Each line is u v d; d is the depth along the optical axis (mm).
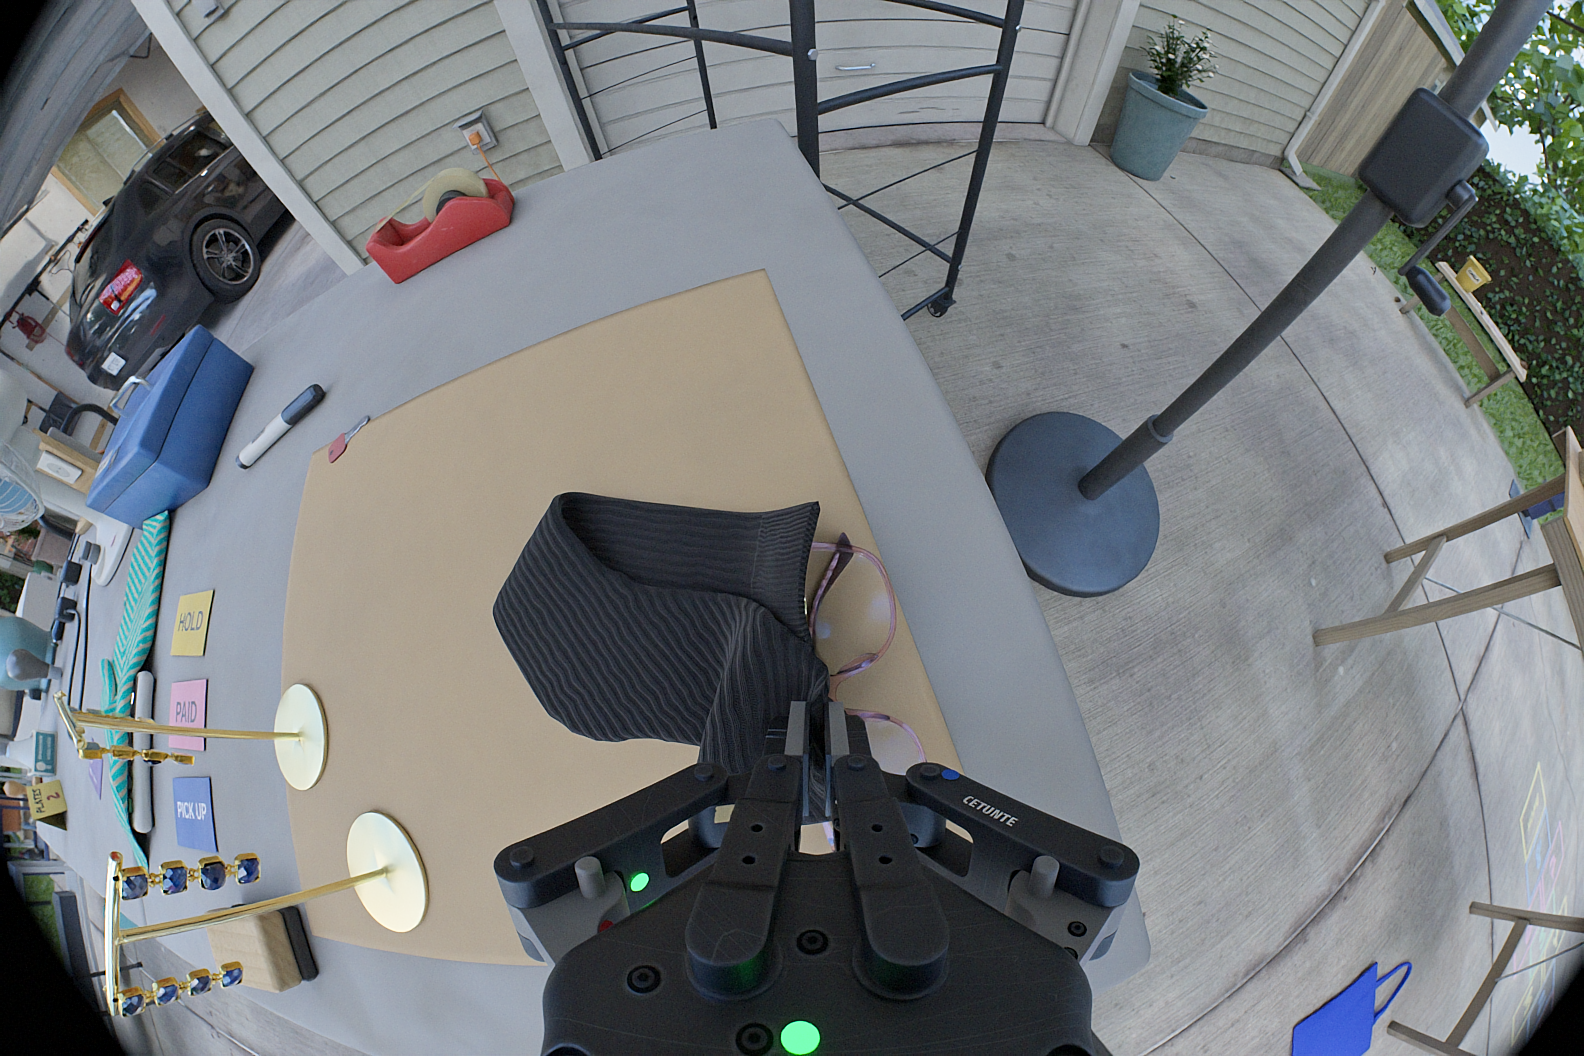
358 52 665
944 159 1696
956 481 215
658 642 175
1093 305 1279
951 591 191
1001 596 189
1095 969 108
